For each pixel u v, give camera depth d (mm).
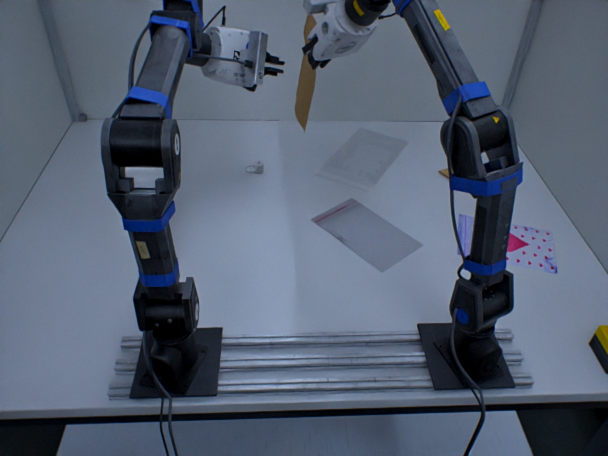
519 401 901
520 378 895
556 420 1784
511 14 1433
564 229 1241
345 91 1551
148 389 841
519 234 1213
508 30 1461
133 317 986
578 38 1233
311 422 1494
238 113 1577
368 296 1051
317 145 1494
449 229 1224
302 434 1465
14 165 1199
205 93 1530
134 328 967
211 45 910
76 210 1226
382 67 1509
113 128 620
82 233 1164
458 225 1237
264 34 931
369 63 1499
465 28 1450
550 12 1357
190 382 848
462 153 711
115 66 1464
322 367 908
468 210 1284
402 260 1136
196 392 840
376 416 1516
